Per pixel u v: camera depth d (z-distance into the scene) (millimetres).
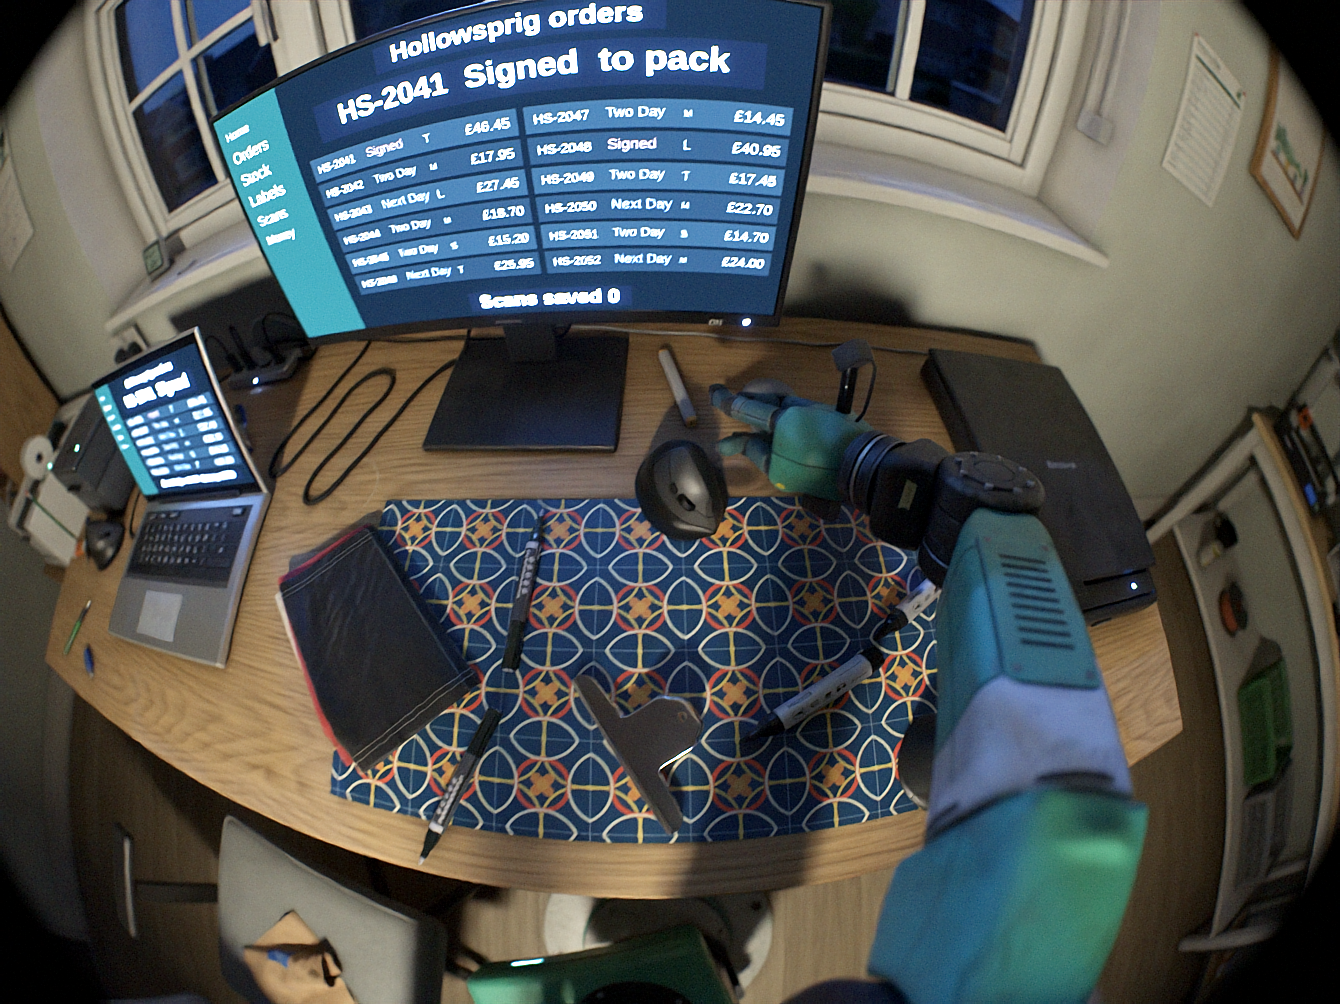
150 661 324
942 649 189
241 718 314
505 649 363
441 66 228
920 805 290
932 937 70
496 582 409
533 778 317
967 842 86
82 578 366
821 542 430
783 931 711
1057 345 651
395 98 242
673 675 365
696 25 215
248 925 316
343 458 491
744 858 282
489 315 438
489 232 360
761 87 253
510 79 246
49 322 374
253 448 505
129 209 404
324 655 345
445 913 658
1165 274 455
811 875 270
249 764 289
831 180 452
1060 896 56
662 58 238
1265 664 636
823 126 533
